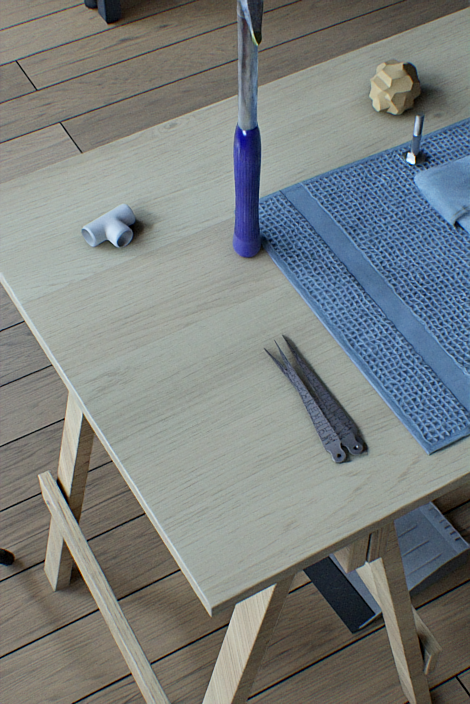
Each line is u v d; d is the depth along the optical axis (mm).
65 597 1853
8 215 1318
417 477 1108
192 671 1779
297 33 2719
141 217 1316
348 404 1160
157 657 1792
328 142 1391
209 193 1339
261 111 1424
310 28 2730
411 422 1143
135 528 1928
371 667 1782
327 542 1066
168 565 1887
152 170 1362
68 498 1702
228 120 1414
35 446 2026
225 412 1154
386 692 1758
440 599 1850
